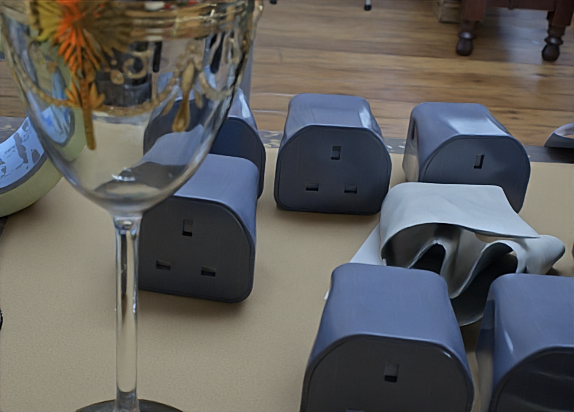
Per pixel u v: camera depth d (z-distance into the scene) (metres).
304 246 0.502
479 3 3.425
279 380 0.402
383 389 0.354
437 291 0.381
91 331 0.422
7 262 0.466
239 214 0.426
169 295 0.452
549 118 3.060
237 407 0.385
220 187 0.440
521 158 0.522
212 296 0.448
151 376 0.398
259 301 0.453
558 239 0.495
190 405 0.384
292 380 0.403
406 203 0.475
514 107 3.122
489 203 0.478
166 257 0.441
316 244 0.505
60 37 0.231
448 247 0.429
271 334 0.431
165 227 0.434
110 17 0.226
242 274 0.439
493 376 0.360
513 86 3.298
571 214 0.558
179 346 0.418
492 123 0.536
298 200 0.531
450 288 0.438
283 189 0.527
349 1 4.077
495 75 3.386
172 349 0.415
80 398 0.382
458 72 3.383
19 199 0.502
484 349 0.398
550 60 3.554
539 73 3.440
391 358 0.347
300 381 0.403
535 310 0.372
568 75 3.445
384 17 3.908
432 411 0.357
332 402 0.360
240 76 0.264
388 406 0.358
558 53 3.542
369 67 3.358
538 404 0.358
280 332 0.432
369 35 3.681
